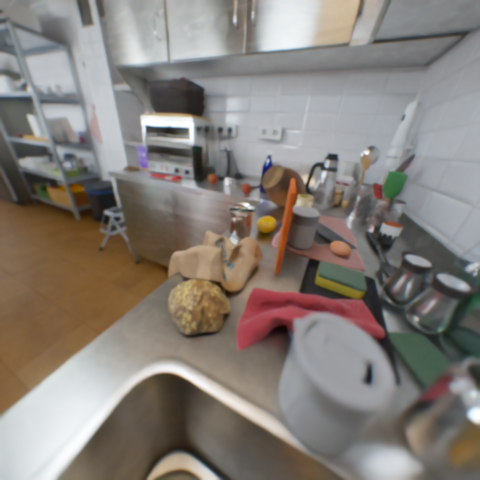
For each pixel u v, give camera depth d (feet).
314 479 0.646
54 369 3.267
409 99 3.233
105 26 5.154
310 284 1.362
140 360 0.826
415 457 0.623
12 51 7.951
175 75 4.479
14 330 3.829
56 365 3.324
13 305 4.353
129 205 4.952
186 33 3.344
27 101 8.835
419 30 2.113
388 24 2.057
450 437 0.527
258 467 0.788
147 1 3.407
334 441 0.533
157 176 4.310
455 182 1.779
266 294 1.102
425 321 1.028
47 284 5.006
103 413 0.663
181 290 1.059
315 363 0.535
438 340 1.029
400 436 0.666
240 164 4.948
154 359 0.834
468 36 2.171
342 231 2.292
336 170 2.894
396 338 0.990
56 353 3.500
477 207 1.487
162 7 3.343
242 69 3.766
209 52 3.309
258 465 0.782
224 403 0.725
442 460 0.550
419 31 2.130
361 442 0.645
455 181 1.782
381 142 3.603
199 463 1.023
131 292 4.981
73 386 0.726
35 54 7.751
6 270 5.365
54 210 9.452
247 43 3.031
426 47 2.489
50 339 3.721
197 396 0.800
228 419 0.755
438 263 1.613
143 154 4.943
